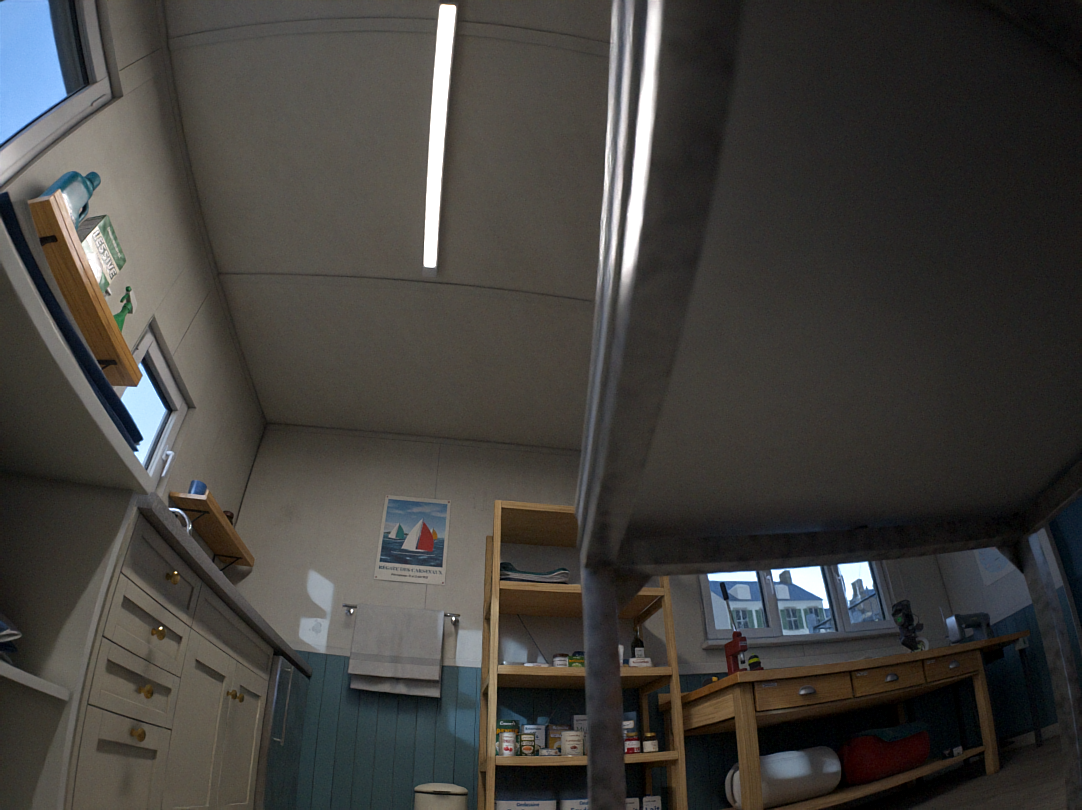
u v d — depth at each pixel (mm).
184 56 1308
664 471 555
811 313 359
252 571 2708
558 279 2317
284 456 3138
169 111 1440
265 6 1213
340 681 2467
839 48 187
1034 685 2159
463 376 2887
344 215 2018
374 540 2926
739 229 305
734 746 2505
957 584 3134
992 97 173
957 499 601
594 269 2260
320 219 2027
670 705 2445
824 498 600
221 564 2659
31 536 794
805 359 402
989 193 232
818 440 498
